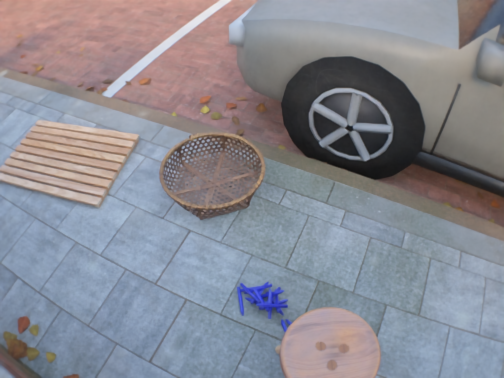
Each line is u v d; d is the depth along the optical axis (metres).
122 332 1.376
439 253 1.634
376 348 1.096
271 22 1.704
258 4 1.994
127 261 1.587
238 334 1.397
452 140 1.652
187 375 1.282
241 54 2.010
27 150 1.970
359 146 1.885
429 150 1.792
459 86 1.450
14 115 2.247
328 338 1.128
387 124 1.748
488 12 1.349
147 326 1.400
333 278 1.560
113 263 1.578
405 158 1.847
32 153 1.961
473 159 1.663
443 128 1.632
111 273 1.545
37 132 2.087
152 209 1.772
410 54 1.477
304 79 1.782
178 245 1.649
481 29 1.319
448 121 1.595
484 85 1.398
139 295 1.486
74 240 1.644
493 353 1.303
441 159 1.749
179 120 2.196
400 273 1.572
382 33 1.480
